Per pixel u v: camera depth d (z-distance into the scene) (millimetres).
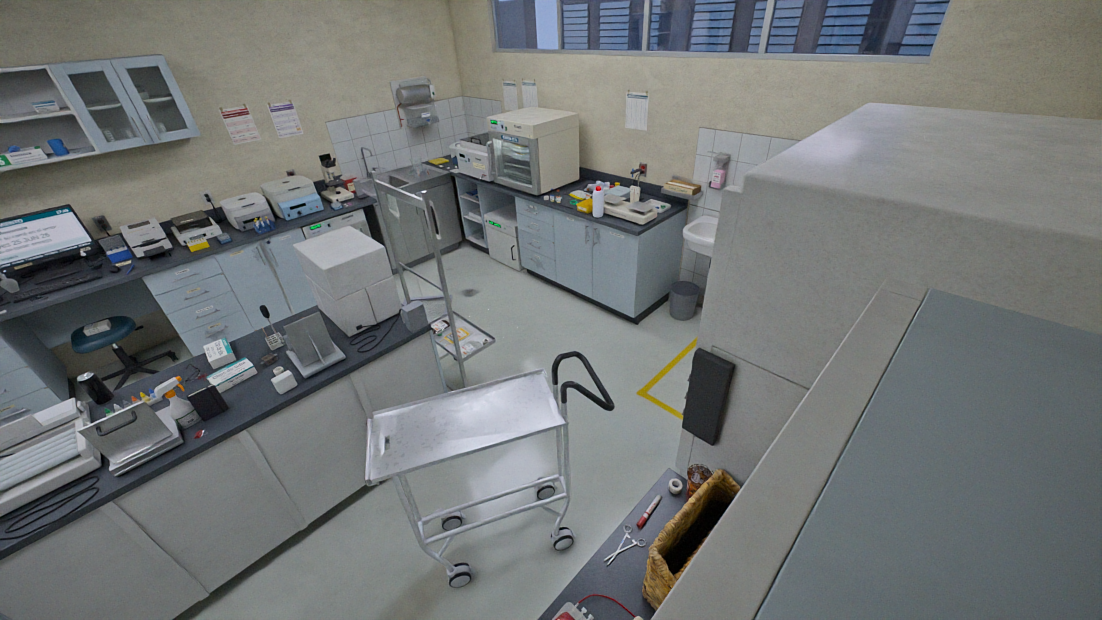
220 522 1962
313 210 3858
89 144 3157
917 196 860
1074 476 140
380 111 4508
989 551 123
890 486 141
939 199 843
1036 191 851
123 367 3647
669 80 3283
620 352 3484
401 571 2192
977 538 126
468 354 2868
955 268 832
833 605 114
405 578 2164
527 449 2761
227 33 3473
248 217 3590
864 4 9782
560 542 2185
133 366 3420
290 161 4105
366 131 4482
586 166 4218
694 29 12503
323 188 4379
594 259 3700
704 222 3426
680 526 1190
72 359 3527
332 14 3919
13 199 3011
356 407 2254
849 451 152
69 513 1547
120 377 3543
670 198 3689
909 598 115
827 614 113
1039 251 742
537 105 4329
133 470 1690
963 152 1069
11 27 2753
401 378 2393
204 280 3392
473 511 2436
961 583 117
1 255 2910
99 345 3112
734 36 11897
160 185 3520
